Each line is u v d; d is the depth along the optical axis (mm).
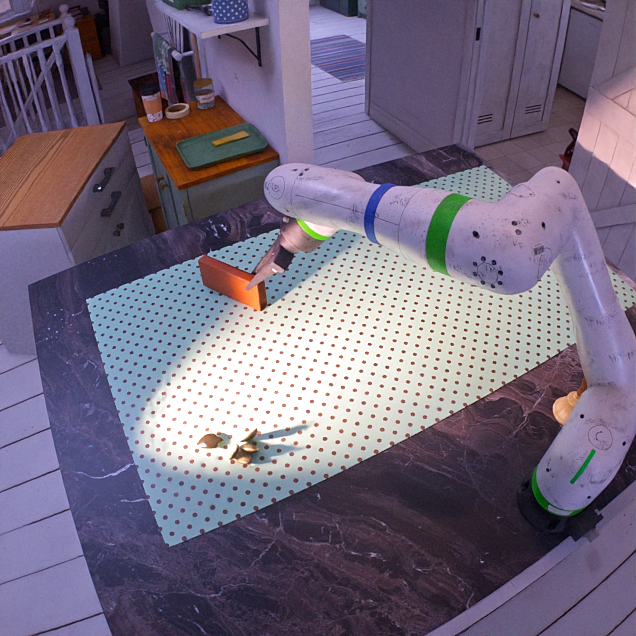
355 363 1224
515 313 1315
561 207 723
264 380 1197
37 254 1835
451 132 3045
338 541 943
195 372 1215
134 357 1247
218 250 1502
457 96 2848
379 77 3471
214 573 900
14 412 2102
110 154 2106
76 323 1330
